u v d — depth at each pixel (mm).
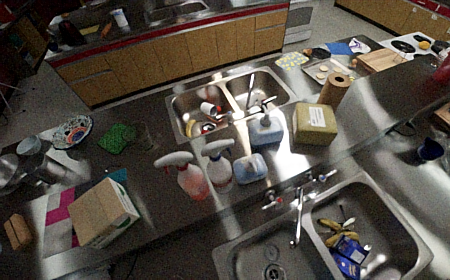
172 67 2539
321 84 1257
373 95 992
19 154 1004
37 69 3329
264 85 1485
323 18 4092
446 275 589
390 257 770
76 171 927
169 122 1113
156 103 1220
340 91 768
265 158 780
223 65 2941
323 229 894
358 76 1326
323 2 4767
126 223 594
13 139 2240
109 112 1188
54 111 2540
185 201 682
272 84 1383
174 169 763
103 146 995
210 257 688
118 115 1168
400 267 672
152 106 1204
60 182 889
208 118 1370
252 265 815
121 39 1992
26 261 545
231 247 706
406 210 752
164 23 2051
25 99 2771
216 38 2489
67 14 2104
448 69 972
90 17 2129
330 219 921
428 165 874
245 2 2339
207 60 2692
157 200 686
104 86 2305
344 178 860
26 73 3137
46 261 550
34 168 844
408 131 1009
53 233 606
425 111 1042
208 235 736
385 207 777
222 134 864
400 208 759
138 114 1165
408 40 1672
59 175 886
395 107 932
